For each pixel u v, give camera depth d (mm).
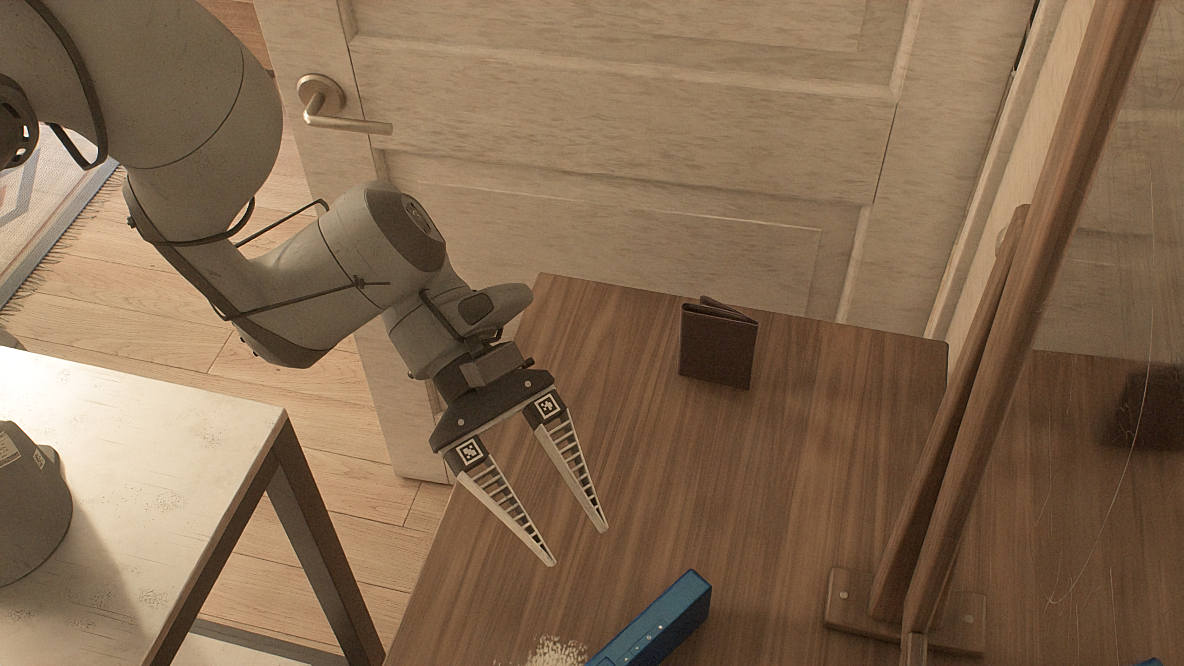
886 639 970
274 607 1948
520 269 1578
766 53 1221
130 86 602
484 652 978
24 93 577
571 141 1369
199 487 1071
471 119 1374
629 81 1280
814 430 1129
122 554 1024
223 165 677
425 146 1426
